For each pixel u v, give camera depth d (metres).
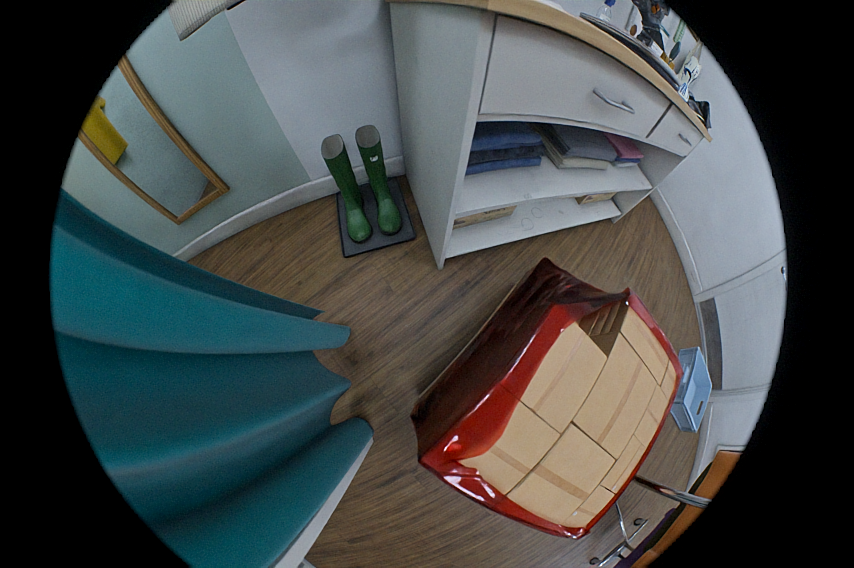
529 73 0.182
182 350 0.139
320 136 0.699
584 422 0.286
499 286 0.850
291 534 0.103
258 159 0.665
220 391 0.215
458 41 0.167
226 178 0.657
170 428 0.079
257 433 0.211
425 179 0.636
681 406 0.458
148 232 0.567
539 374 0.328
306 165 0.807
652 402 0.270
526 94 0.218
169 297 0.114
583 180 0.570
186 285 0.217
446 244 0.662
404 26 0.280
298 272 0.889
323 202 1.004
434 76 0.284
